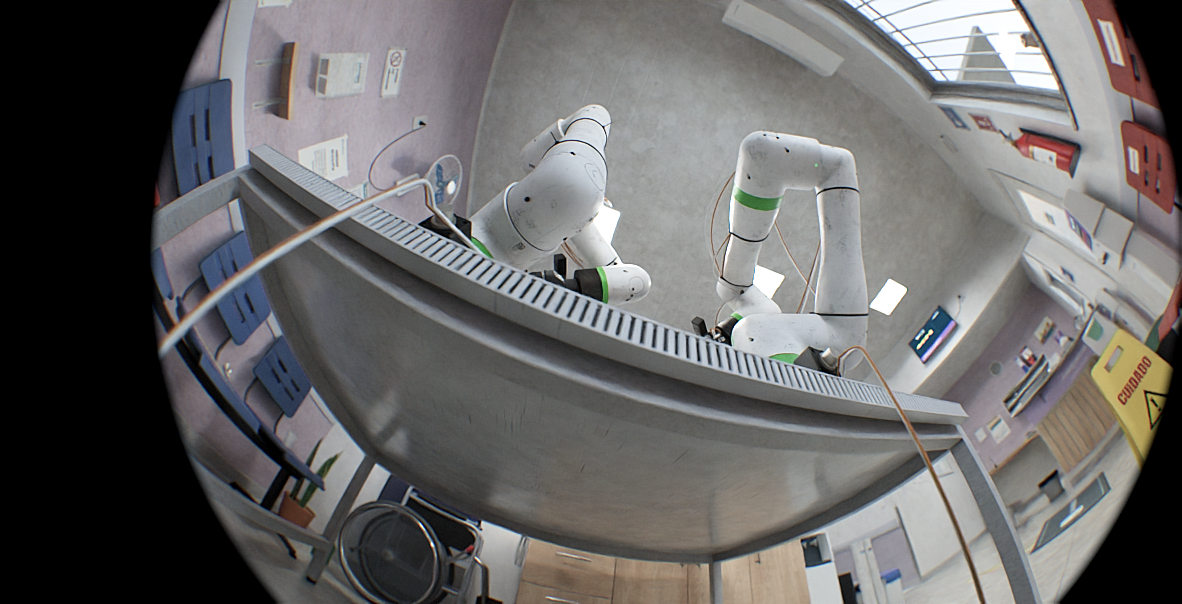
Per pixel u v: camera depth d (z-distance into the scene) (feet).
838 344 1.695
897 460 1.589
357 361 1.206
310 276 0.902
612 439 1.257
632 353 0.907
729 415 0.946
